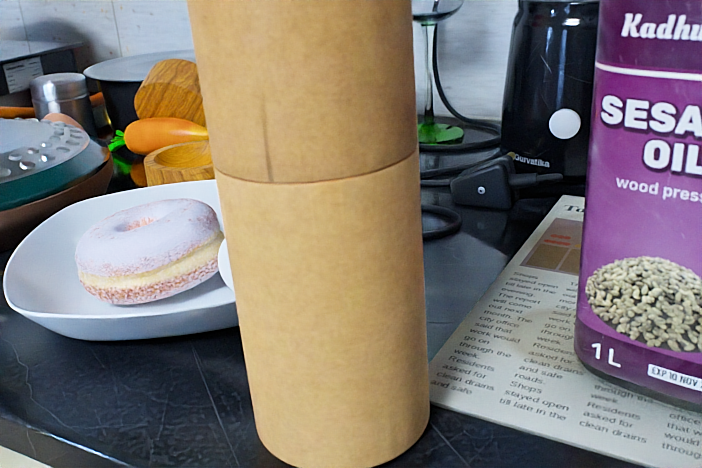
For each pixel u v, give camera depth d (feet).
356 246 0.867
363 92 0.802
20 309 1.248
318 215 0.842
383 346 0.938
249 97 0.800
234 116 0.822
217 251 1.472
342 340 0.913
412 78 0.873
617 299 1.062
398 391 0.980
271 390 0.981
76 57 3.653
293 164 0.818
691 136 0.916
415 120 0.901
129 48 3.459
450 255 1.635
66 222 1.692
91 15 3.497
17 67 2.980
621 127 0.975
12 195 1.745
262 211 0.857
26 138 1.957
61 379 1.262
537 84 1.927
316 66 0.774
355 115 0.807
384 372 0.953
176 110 2.483
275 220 0.854
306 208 0.839
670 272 0.994
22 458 1.339
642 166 0.970
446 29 2.677
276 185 0.834
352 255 0.870
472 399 1.131
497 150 2.347
